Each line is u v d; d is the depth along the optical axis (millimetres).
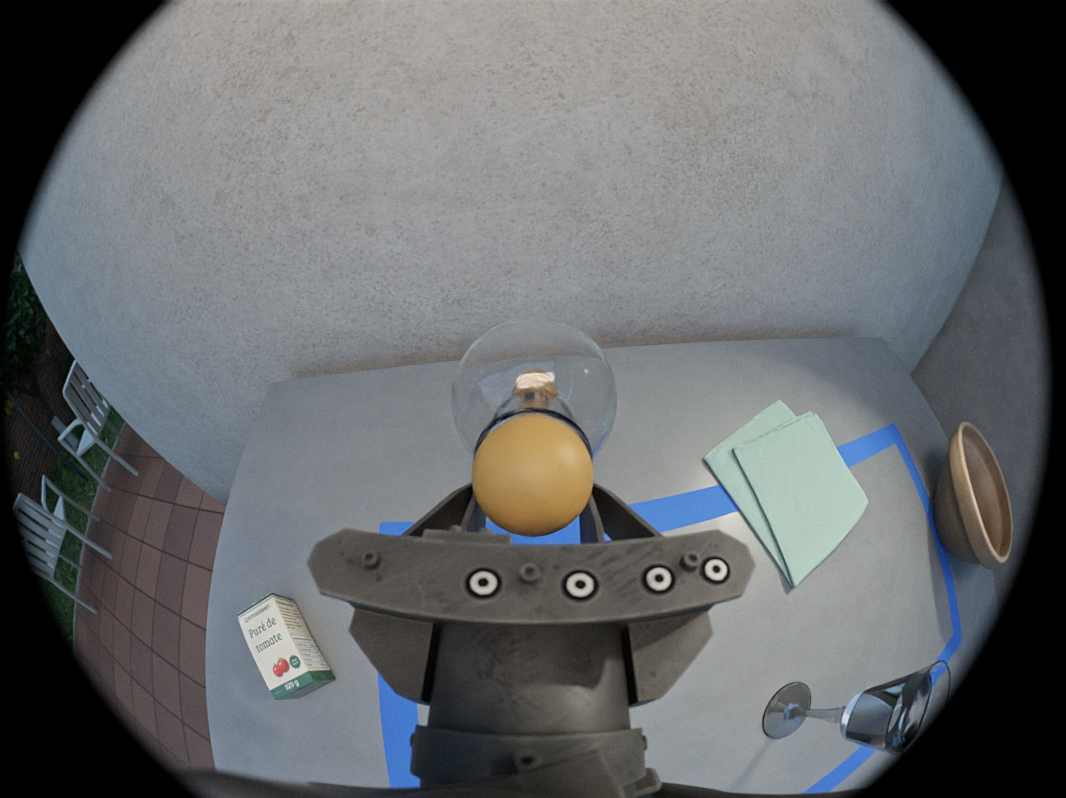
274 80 194
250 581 265
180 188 241
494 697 52
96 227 176
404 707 199
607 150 341
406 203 371
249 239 349
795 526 287
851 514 274
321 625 248
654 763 148
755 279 499
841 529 266
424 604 59
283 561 291
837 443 361
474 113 295
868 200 336
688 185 375
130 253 262
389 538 74
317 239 381
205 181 255
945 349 628
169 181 222
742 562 63
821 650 183
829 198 356
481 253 442
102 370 408
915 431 343
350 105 256
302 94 224
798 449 354
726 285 509
